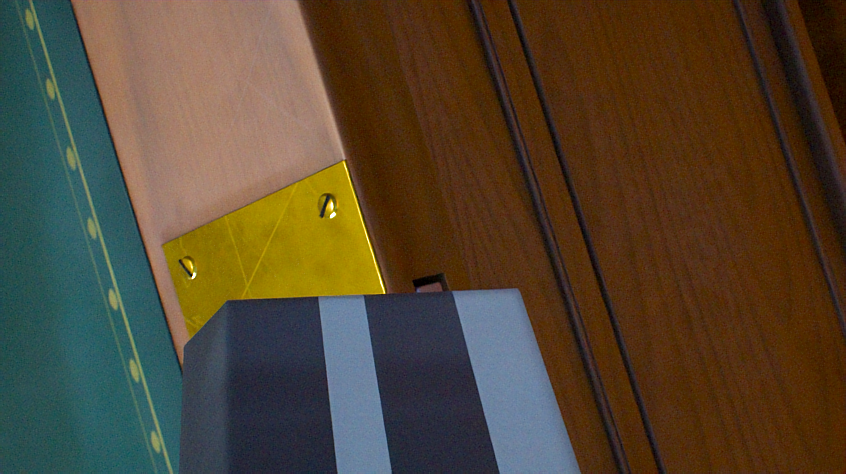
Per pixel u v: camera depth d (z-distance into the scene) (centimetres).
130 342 32.6
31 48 33.3
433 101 76.9
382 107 29.0
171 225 31.4
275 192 29.3
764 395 88.1
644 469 79.6
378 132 28.8
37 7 33.0
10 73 33.9
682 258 86.5
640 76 88.3
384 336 7.4
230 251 30.3
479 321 7.5
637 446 79.7
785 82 97.5
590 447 77.7
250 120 29.5
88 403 33.8
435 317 7.5
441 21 78.7
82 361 33.7
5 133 34.3
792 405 89.6
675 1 92.4
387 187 28.6
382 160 28.7
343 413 6.8
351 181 28.1
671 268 85.6
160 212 31.5
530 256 78.5
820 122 96.9
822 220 96.2
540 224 79.5
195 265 31.0
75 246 33.3
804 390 90.7
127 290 32.4
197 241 30.9
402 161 29.0
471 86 78.9
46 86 33.2
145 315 32.2
